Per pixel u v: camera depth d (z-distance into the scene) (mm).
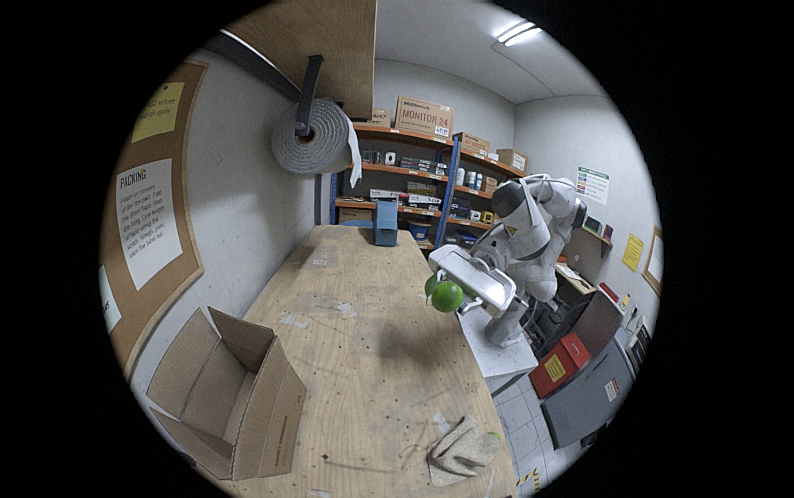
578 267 898
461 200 1662
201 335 158
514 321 563
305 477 96
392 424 233
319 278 642
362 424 229
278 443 115
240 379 230
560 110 610
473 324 732
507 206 282
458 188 1559
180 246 178
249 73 166
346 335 431
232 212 351
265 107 327
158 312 107
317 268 701
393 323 489
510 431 550
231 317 180
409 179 1957
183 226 181
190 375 104
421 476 121
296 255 776
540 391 735
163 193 109
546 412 536
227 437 100
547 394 709
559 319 874
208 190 241
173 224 152
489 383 992
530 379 923
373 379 327
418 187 1767
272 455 87
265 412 116
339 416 238
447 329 479
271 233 600
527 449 324
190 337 132
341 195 1938
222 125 201
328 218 1625
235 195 349
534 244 266
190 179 175
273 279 591
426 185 1763
